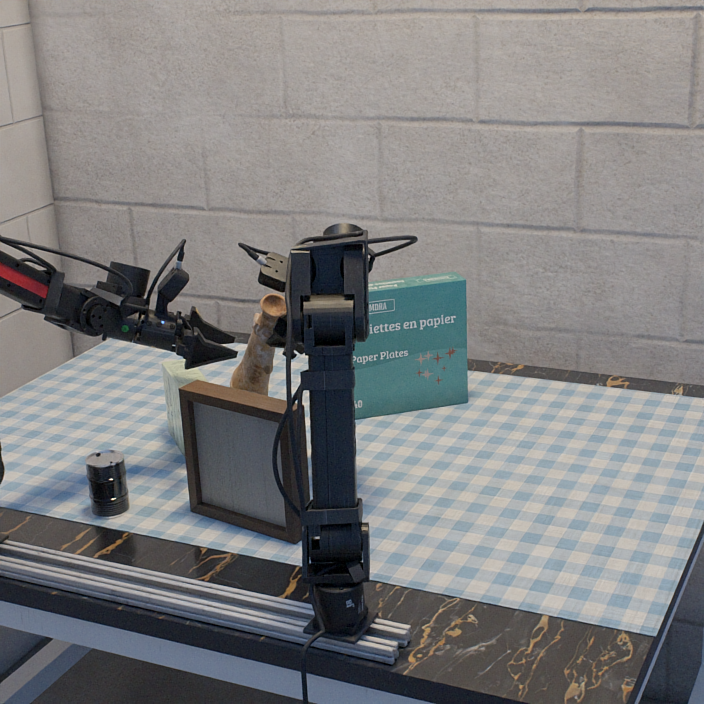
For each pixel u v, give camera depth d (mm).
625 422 2116
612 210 2338
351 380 1472
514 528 1781
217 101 2594
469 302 2517
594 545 1724
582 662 1467
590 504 1840
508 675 1449
